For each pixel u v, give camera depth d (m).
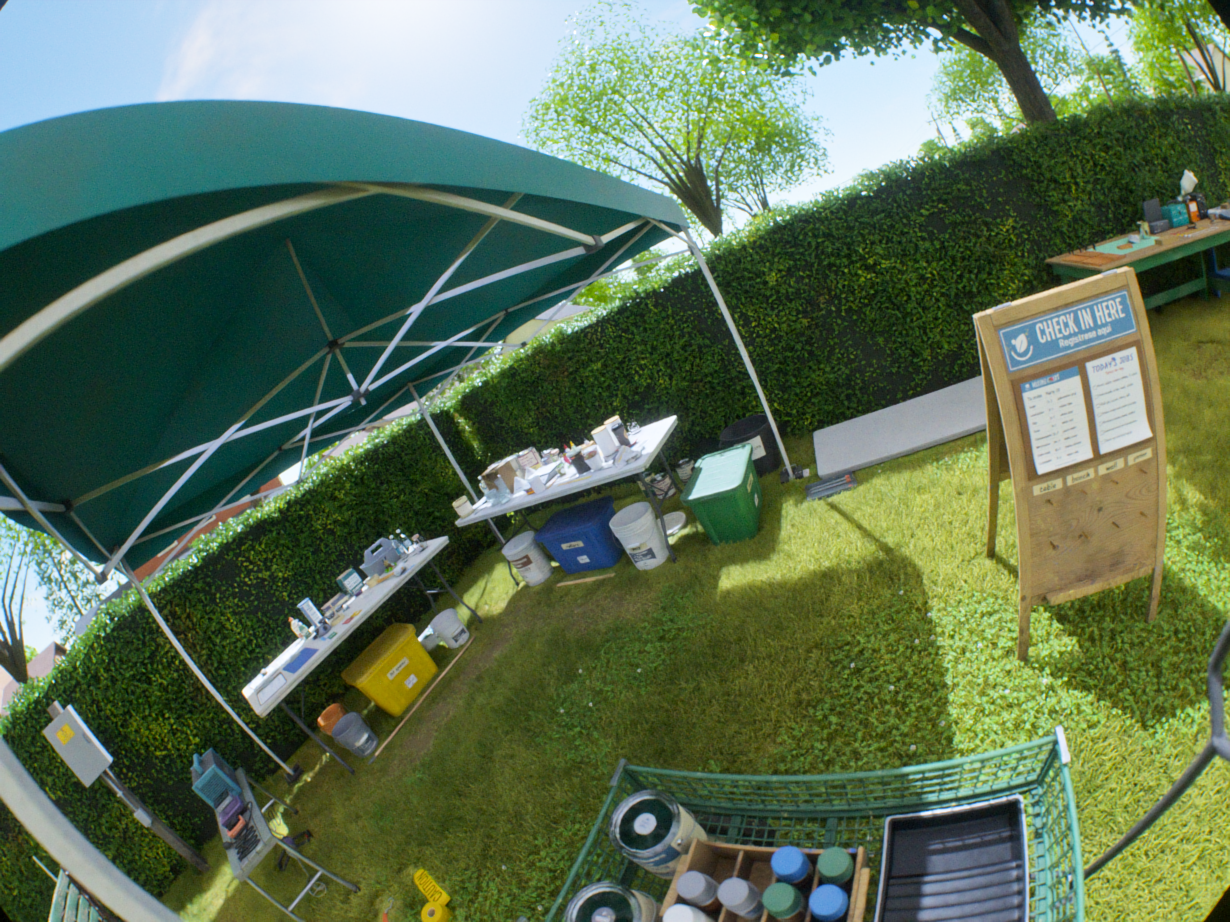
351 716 2.163
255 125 0.344
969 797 0.483
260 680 1.944
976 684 0.919
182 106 0.242
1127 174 1.062
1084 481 0.700
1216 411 0.596
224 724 1.918
